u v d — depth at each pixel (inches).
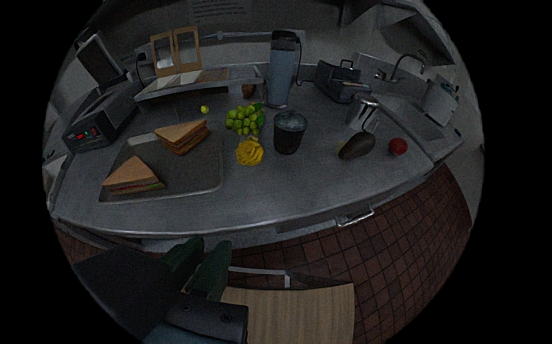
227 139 14.53
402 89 33.07
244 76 26.88
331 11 19.27
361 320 18.49
